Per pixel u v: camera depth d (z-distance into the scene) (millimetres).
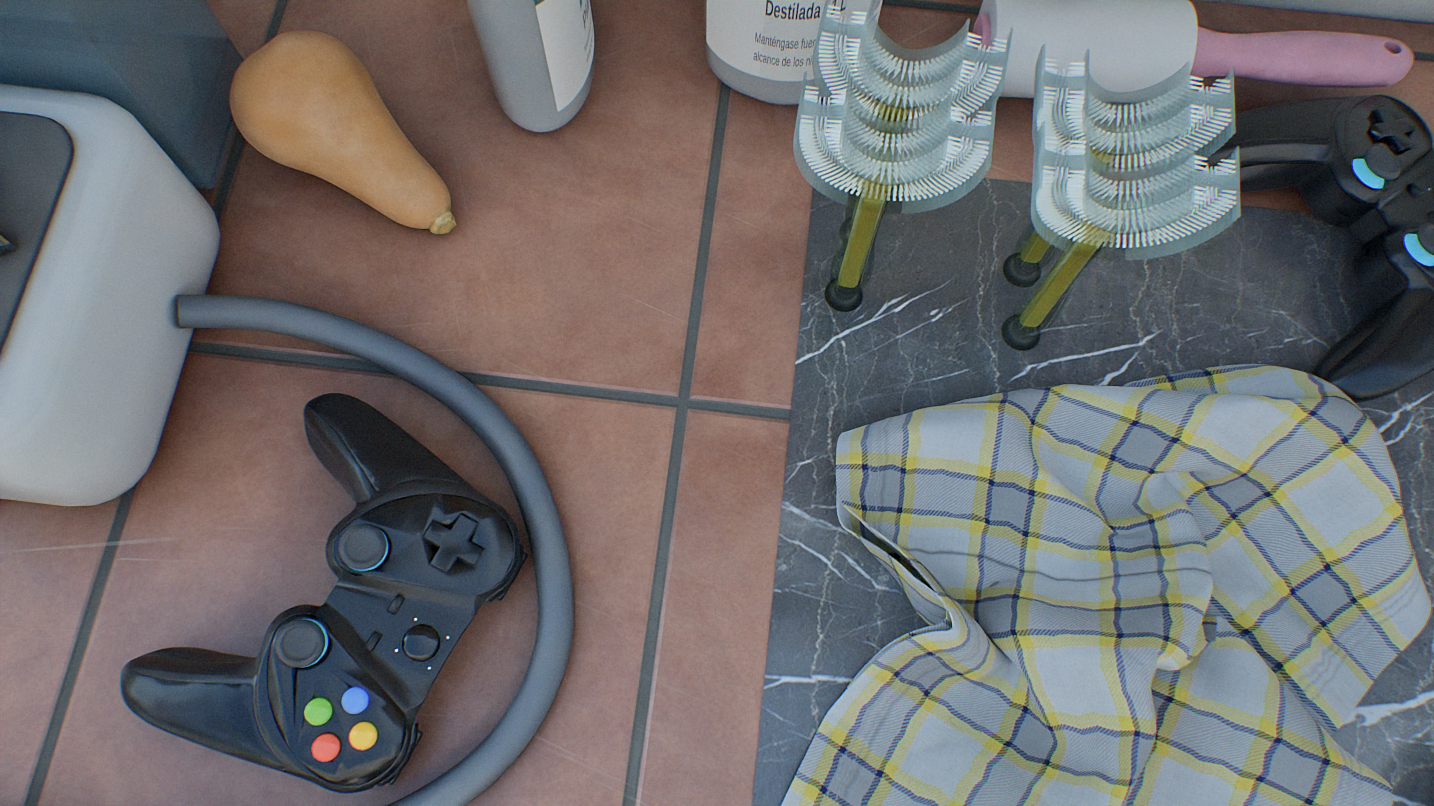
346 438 462
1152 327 523
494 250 533
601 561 481
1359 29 586
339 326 497
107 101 448
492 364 513
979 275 531
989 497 479
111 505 487
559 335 518
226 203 541
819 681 464
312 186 545
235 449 497
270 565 479
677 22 582
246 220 538
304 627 423
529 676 450
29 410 400
